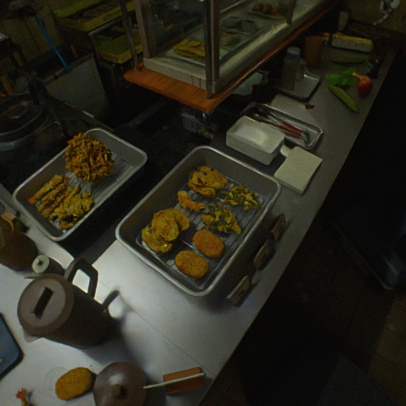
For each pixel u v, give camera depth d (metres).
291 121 1.036
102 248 0.802
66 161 0.868
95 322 0.555
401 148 2.262
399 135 2.360
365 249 1.514
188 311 0.655
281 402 0.942
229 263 0.640
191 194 0.855
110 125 2.536
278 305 1.561
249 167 0.807
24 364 0.580
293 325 1.490
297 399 0.945
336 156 0.931
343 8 1.455
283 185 0.865
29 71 1.832
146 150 1.030
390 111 2.566
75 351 0.600
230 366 1.381
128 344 0.611
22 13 1.755
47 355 0.594
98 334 0.579
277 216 0.783
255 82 1.603
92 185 0.939
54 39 2.100
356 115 1.059
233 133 0.921
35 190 0.894
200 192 0.807
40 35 1.990
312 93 1.148
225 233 0.774
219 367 0.578
